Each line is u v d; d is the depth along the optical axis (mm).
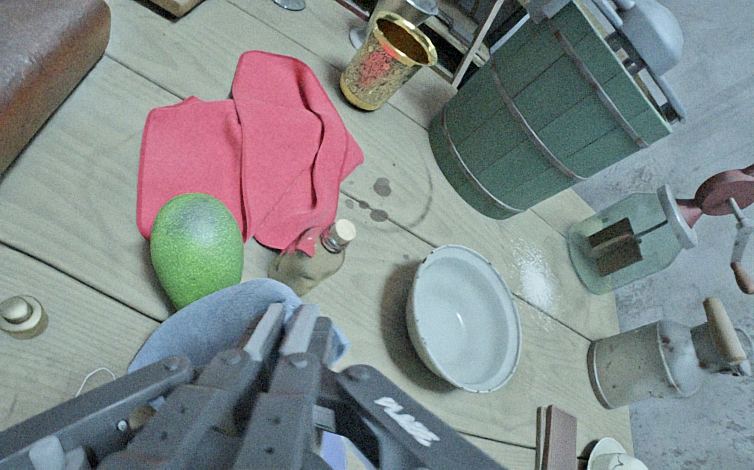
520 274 539
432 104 604
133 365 219
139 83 322
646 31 345
